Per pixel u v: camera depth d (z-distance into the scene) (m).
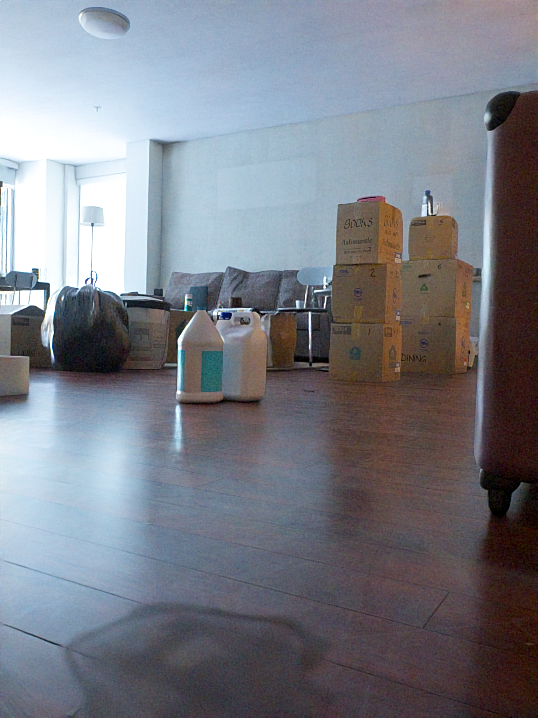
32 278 6.392
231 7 4.494
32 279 6.394
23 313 4.006
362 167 6.466
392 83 5.730
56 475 0.943
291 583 0.552
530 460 0.750
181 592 0.525
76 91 6.137
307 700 0.373
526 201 0.747
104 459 1.075
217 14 4.597
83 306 3.451
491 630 0.472
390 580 0.565
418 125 6.165
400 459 1.154
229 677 0.396
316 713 0.360
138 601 0.505
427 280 4.611
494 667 0.418
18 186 8.834
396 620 0.484
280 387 2.805
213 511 0.773
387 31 4.775
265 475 0.986
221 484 0.916
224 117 6.741
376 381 3.361
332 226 6.648
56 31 4.928
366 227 3.348
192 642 0.438
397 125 6.271
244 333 2.084
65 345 3.455
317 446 1.270
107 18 4.581
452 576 0.580
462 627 0.476
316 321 5.814
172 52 5.234
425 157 6.136
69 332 3.445
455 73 5.479
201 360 1.994
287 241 6.922
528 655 0.435
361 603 0.514
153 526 0.705
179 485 0.903
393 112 6.290
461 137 5.960
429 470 1.062
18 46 5.206
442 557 0.630
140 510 0.768
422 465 1.104
